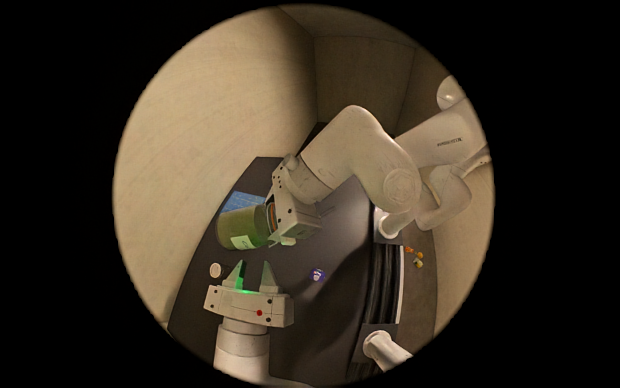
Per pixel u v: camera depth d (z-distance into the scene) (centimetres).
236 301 11.6
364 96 235.7
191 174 57.8
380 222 54.1
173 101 31.7
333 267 48.6
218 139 71.7
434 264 87.3
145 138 25.3
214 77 46.9
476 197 49.3
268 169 93.1
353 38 125.3
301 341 29.1
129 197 22.5
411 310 66.1
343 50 156.6
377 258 45.8
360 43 130.3
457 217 72.7
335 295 40.8
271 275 16.2
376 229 53.2
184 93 35.2
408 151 16.5
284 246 56.6
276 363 22.1
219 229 20.7
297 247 55.9
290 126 180.9
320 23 85.6
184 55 22.0
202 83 41.9
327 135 13.1
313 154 14.1
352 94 243.1
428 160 14.2
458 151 8.1
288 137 184.2
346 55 164.9
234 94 68.9
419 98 135.5
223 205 75.3
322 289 43.1
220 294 12.2
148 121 23.9
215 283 44.4
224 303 11.2
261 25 47.6
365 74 188.6
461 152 7.7
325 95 268.3
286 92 138.7
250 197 77.0
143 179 28.9
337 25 87.9
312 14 61.5
